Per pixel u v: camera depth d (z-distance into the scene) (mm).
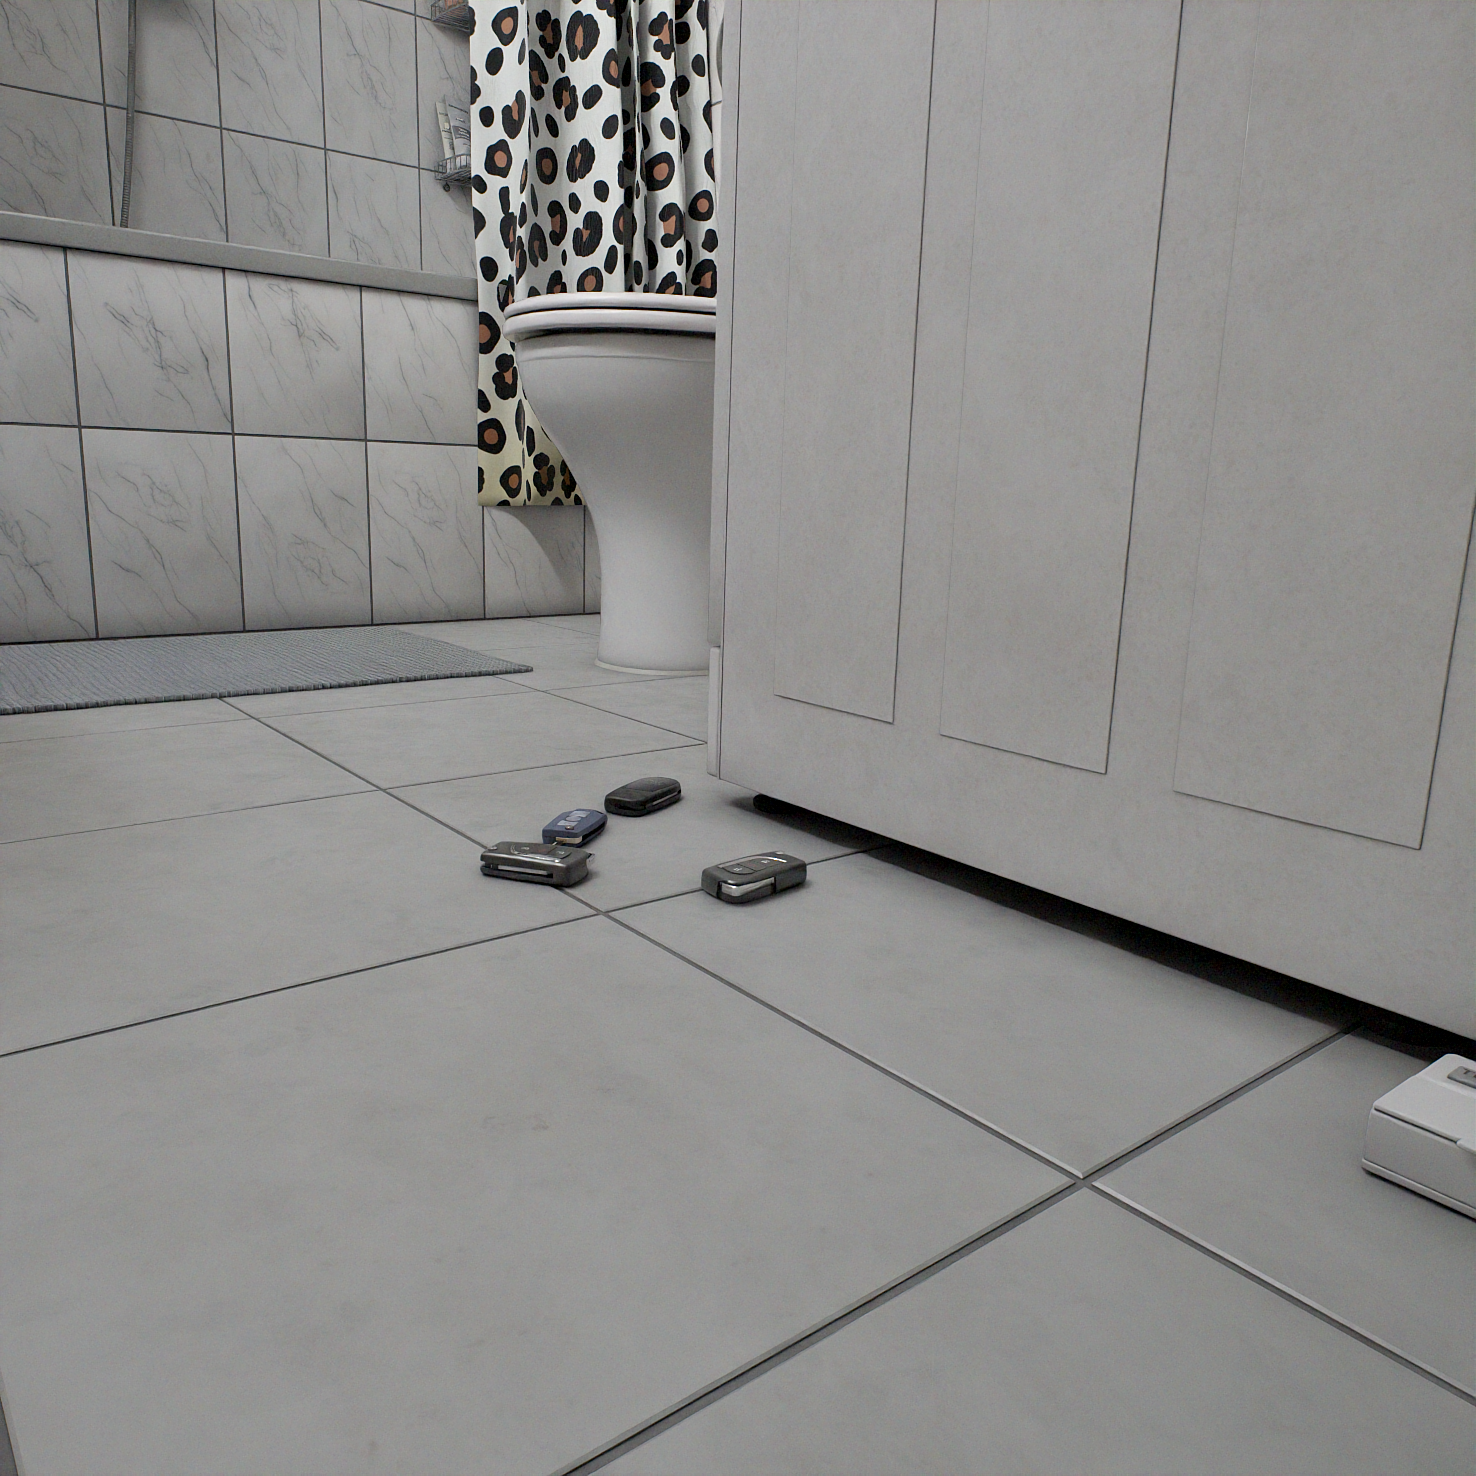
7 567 1606
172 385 1692
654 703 1338
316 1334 343
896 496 732
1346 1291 375
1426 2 475
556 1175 425
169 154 2238
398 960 611
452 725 1188
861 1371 335
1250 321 546
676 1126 460
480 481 2016
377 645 1683
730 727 894
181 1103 466
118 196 2199
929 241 692
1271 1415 323
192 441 1722
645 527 1495
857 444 754
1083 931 678
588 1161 434
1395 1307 368
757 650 858
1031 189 631
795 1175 429
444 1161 432
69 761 998
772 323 808
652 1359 337
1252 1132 468
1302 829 553
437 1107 468
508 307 1436
